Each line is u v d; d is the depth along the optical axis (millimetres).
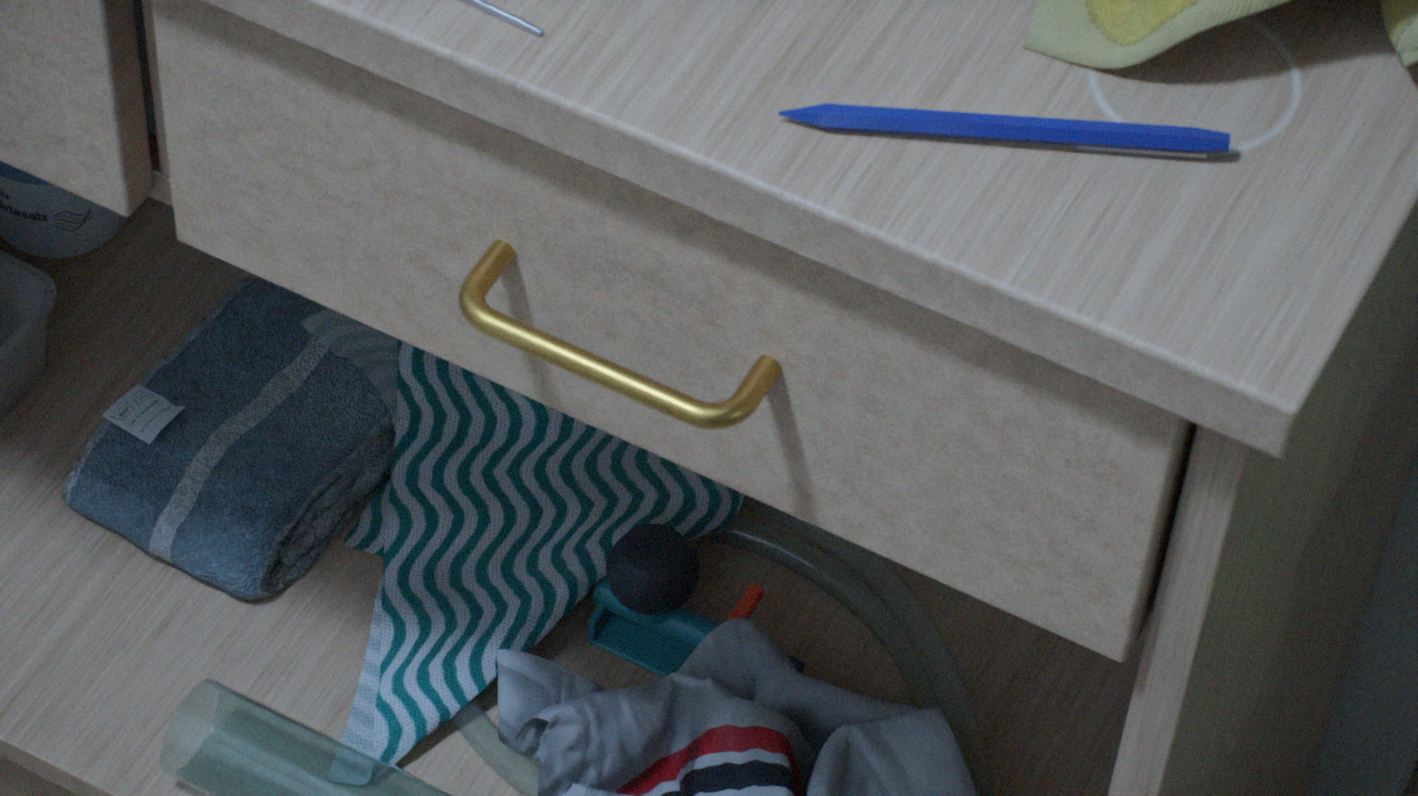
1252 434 1032
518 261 1171
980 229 1056
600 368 1134
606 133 1082
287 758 1666
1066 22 1105
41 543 1740
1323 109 1094
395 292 1219
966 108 1088
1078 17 1106
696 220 1110
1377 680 1732
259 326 1787
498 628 1679
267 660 1701
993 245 1052
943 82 1095
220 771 1659
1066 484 1111
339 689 1692
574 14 1107
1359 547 1524
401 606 1707
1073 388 1077
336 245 1216
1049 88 1095
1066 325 1039
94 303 1840
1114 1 1108
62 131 1251
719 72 1094
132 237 1871
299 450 1730
